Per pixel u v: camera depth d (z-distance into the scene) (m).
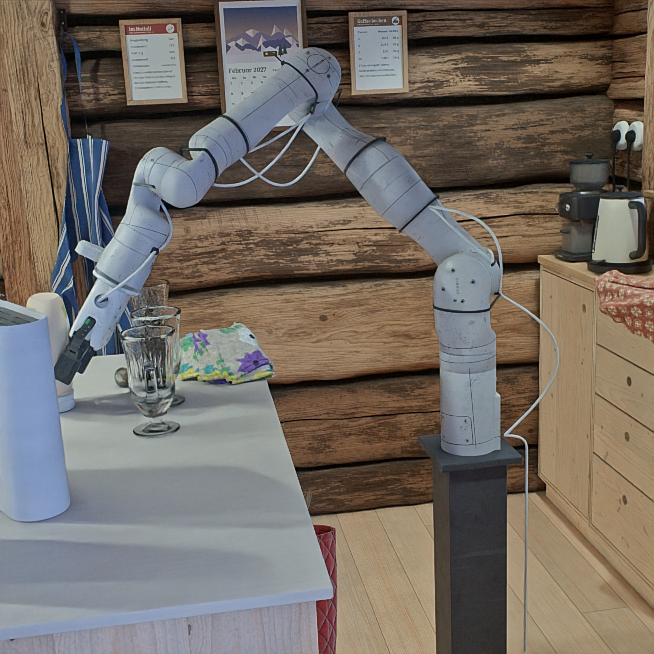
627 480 2.425
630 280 2.376
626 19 2.706
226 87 2.650
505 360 3.009
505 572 1.518
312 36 2.665
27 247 2.659
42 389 0.973
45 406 0.978
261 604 0.822
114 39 2.586
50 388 0.984
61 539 0.951
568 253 2.776
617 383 2.431
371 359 2.937
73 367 1.317
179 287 2.788
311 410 2.942
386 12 2.665
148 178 1.315
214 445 1.198
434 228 1.457
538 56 2.787
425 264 2.893
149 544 0.930
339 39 2.677
